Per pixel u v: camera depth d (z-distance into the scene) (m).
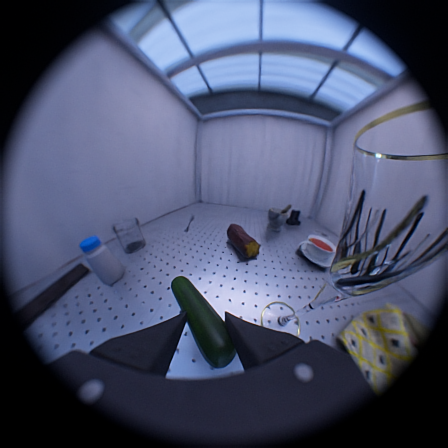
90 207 0.135
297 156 0.504
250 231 0.382
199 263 0.209
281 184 0.626
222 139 0.604
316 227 0.456
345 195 0.310
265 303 0.122
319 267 0.181
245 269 0.201
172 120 0.343
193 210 0.606
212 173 0.730
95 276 0.089
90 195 0.130
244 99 0.885
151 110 0.213
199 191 0.806
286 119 0.412
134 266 0.155
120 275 0.117
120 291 0.093
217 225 0.418
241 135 0.553
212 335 0.055
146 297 0.105
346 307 0.067
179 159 0.520
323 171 0.458
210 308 0.091
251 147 0.579
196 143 0.631
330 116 0.576
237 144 0.595
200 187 0.805
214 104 1.021
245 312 0.110
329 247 0.191
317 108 0.603
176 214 0.515
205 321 0.070
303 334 0.061
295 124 0.404
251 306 0.119
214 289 0.150
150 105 0.196
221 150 0.644
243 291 0.153
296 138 0.448
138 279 0.130
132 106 0.141
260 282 0.166
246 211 0.661
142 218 0.356
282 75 0.406
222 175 0.718
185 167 0.593
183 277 0.133
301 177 0.549
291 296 0.126
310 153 0.458
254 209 0.734
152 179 0.367
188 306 0.088
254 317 0.101
